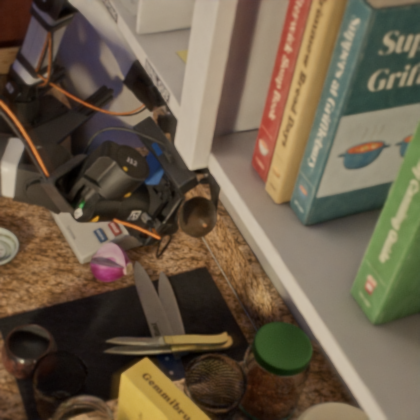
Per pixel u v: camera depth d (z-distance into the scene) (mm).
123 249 1497
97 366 1306
